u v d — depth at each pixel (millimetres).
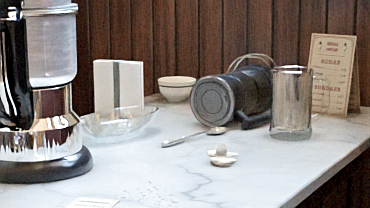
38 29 1134
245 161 1277
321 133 1475
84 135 1477
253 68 1623
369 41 1725
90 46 2082
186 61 1952
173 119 1617
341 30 1750
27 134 1159
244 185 1142
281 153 1327
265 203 1057
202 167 1242
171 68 1976
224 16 1879
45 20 1136
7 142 1165
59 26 1153
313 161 1273
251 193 1102
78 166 1196
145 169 1234
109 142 1419
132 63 1601
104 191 1118
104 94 1645
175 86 1779
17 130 1159
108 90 1638
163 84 1790
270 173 1204
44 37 1141
